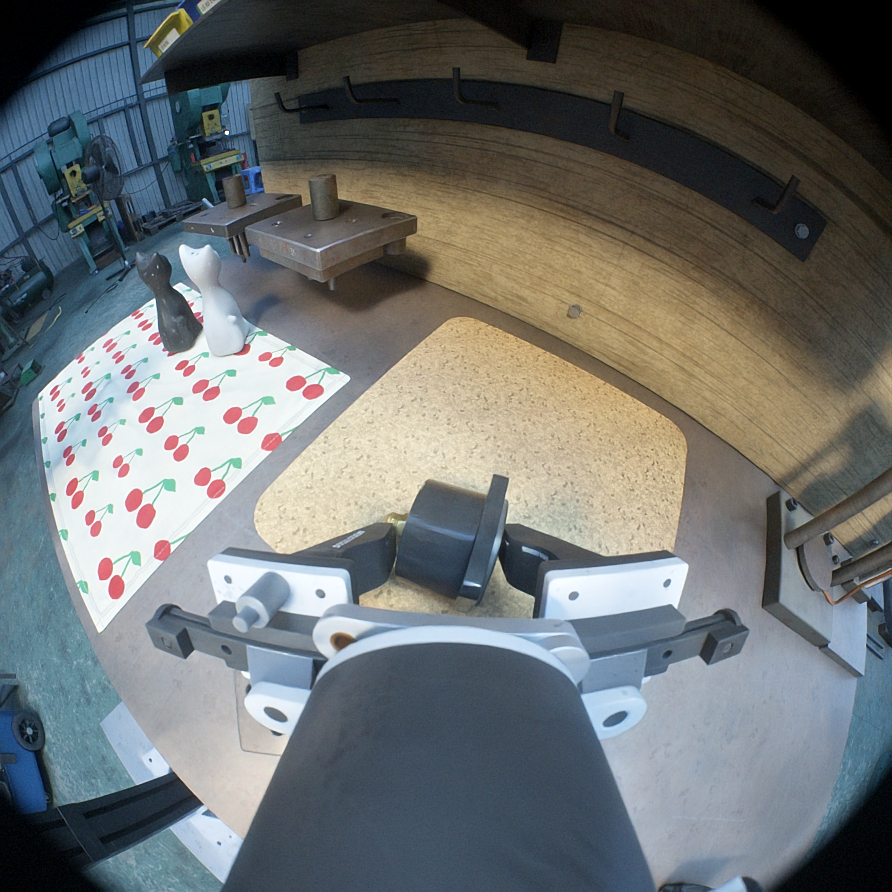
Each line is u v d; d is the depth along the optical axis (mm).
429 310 328
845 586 152
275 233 216
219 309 238
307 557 82
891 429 109
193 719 114
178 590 155
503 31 97
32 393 1258
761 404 211
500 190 237
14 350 1526
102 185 1511
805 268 120
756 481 238
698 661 149
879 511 141
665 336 243
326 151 286
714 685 138
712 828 72
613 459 234
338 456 217
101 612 133
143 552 163
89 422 215
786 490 232
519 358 290
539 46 117
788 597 151
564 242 242
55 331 1695
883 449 122
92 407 226
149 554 163
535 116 167
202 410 233
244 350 277
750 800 76
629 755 119
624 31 77
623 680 55
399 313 321
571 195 207
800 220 100
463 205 268
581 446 238
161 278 212
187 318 265
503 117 179
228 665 70
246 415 233
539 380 275
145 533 170
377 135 245
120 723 286
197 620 71
